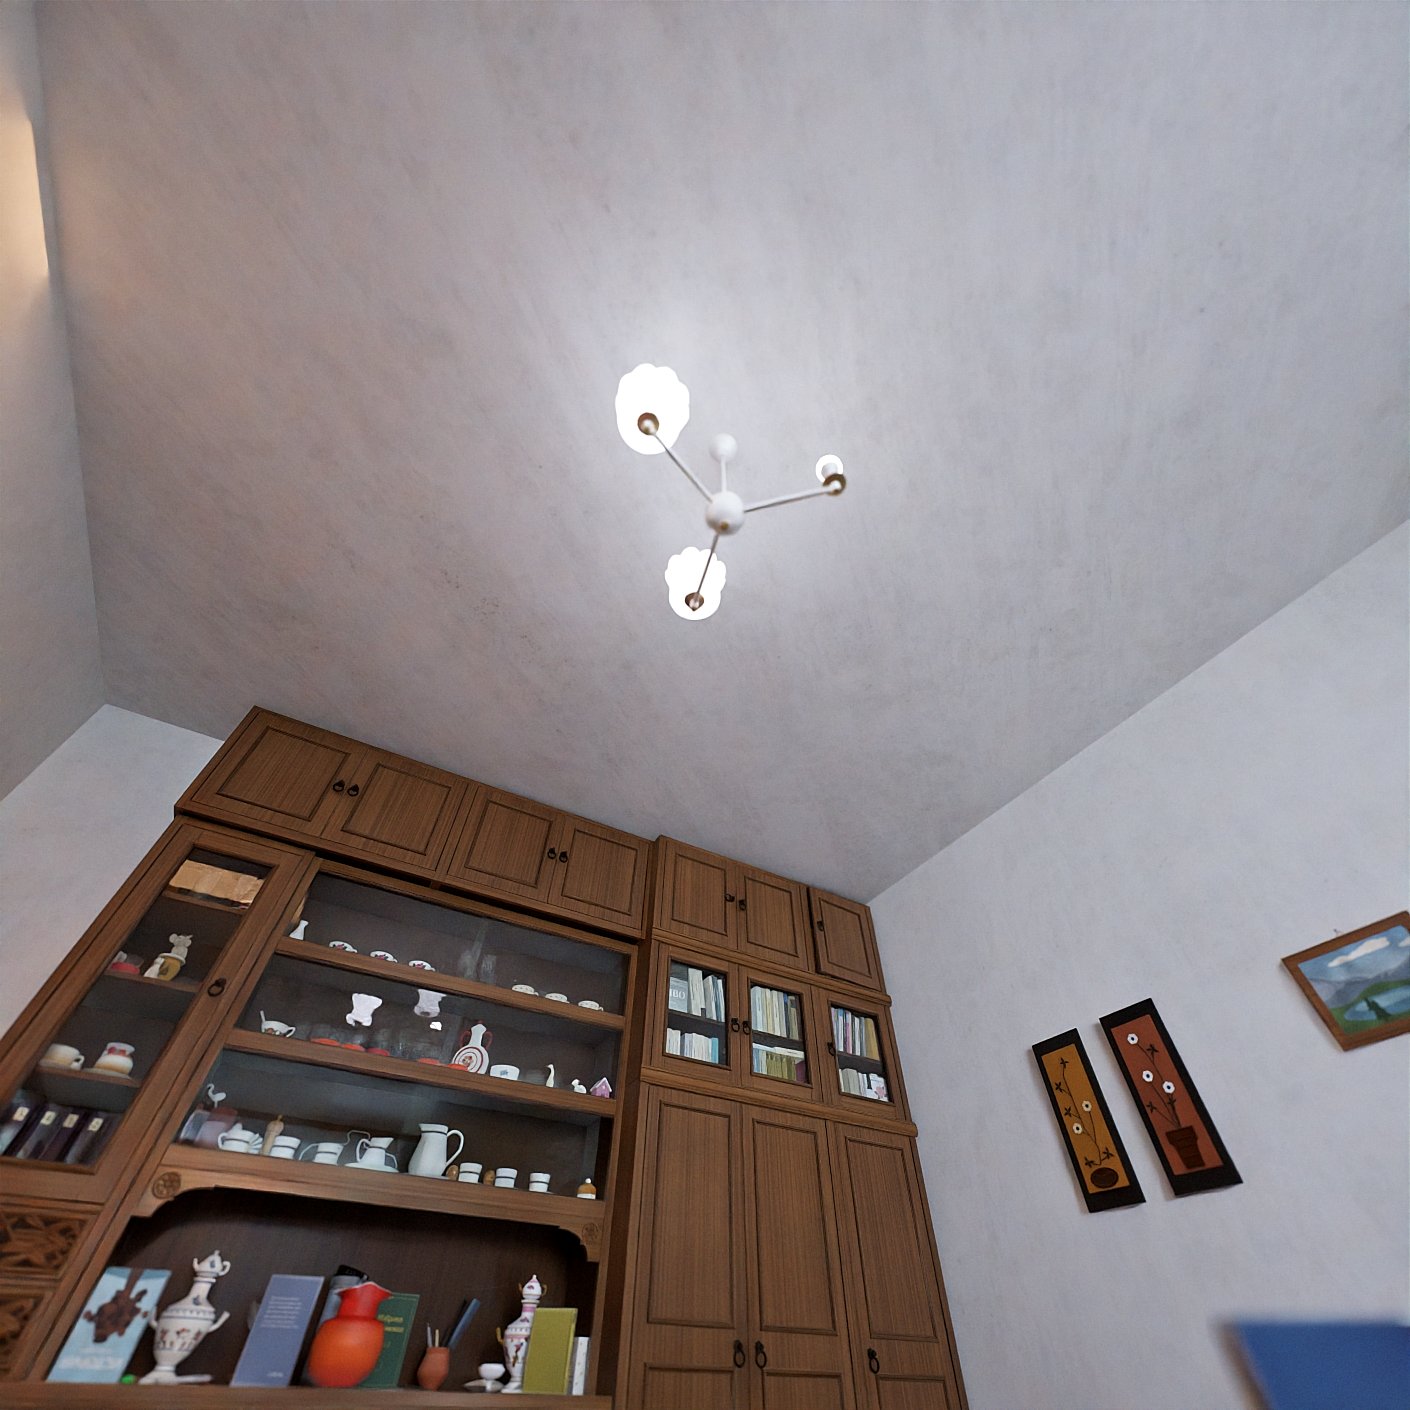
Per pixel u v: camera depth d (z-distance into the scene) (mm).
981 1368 2227
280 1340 1592
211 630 2433
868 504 2054
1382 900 1776
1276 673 2232
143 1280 1544
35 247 1568
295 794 2460
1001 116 1433
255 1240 1912
